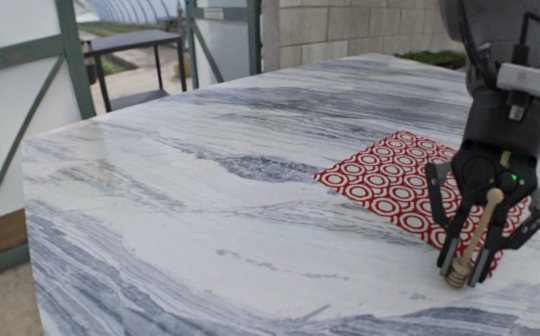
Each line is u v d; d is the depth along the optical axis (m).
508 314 0.226
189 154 0.507
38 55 1.040
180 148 0.527
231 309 0.258
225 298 0.268
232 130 0.585
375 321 0.240
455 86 0.851
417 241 0.320
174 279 0.287
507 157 0.241
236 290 0.276
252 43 1.701
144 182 0.437
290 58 1.614
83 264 0.299
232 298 0.268
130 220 0.364
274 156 0.495
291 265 0.302
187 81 4.034
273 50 1.589
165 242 0.332
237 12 1.718
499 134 0.229
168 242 0.332
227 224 0.358
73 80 1.163
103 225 0.355
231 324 0.245
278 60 1.585
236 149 0.518
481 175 0.246
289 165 0.469
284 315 0.252
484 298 0.245
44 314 0.241
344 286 0.276
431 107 0.686
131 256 0.312
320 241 0.329
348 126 0.591
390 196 0.392
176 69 4.113
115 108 1.732
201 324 0.244
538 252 0.284
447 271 0.254
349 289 0.272
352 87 0.816
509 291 0.247
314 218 0.363
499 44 0.229
